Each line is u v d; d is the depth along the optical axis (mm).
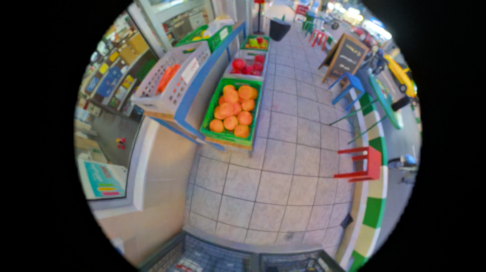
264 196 847
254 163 945
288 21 2498
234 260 510
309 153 951
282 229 720
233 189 875
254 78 586
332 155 925
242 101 569
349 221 614
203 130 476
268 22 2293
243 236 711
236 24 635
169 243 385
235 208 815
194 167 942
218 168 938
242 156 968
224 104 485
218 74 1123
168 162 610
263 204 821
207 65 418
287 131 1029
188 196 846
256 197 847
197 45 354
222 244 605
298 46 1633
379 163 452
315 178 866
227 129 575
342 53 755
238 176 913
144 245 235
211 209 809
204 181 899
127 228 184
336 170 869
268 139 1011
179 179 748
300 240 651
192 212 791
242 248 594
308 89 1207
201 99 928
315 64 1418
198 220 763
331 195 786
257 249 598
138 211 295
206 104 1049
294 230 704
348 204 715
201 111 982
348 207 702
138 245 195
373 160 470
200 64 373
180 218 713
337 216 689
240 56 751
